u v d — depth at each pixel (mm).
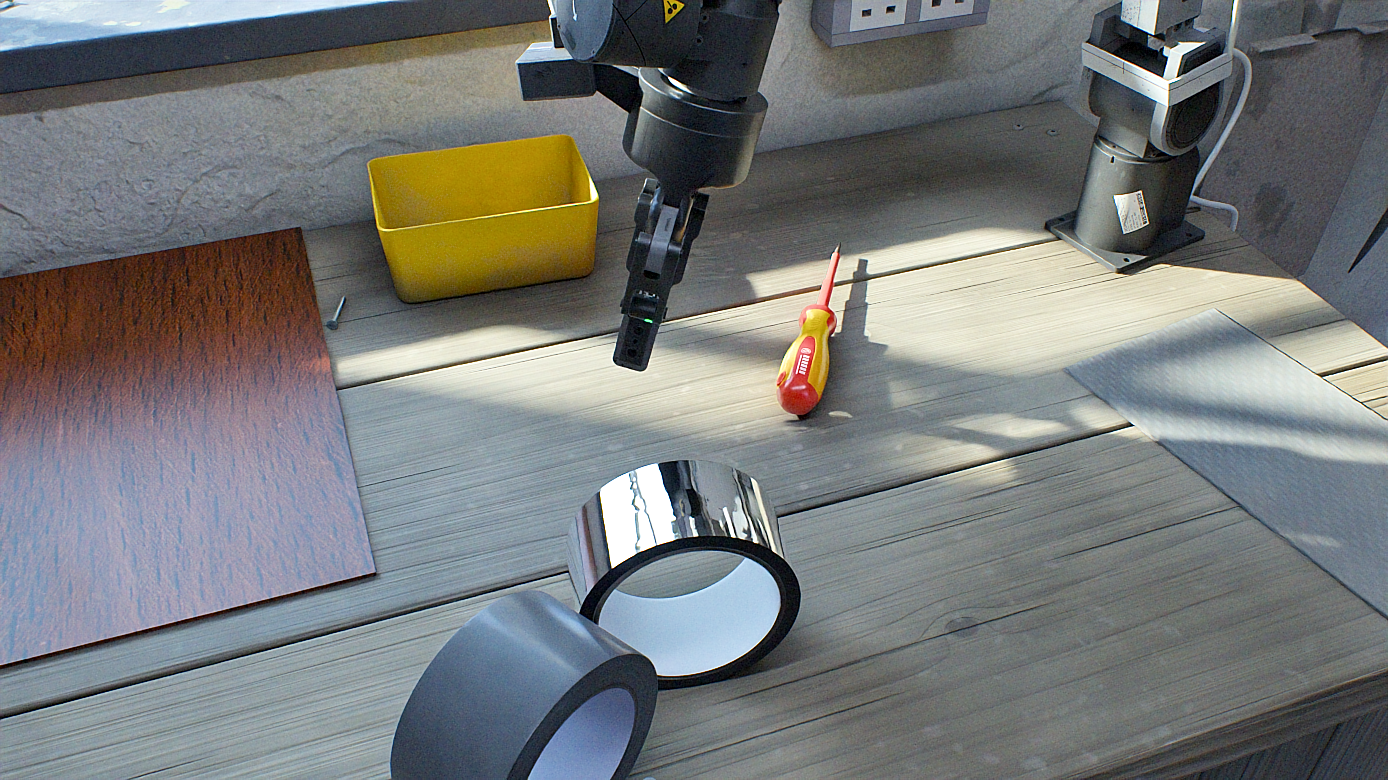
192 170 938
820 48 1062
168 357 860
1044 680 651
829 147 1107
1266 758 724
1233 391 836
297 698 641
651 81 674
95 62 854
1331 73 1155
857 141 1116
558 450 791
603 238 988
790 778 605
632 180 1060
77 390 831
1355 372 856
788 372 807
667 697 642
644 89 673
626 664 544
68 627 673
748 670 656
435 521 741
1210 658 663
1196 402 827
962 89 1140
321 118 948
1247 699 642
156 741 620
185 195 948
